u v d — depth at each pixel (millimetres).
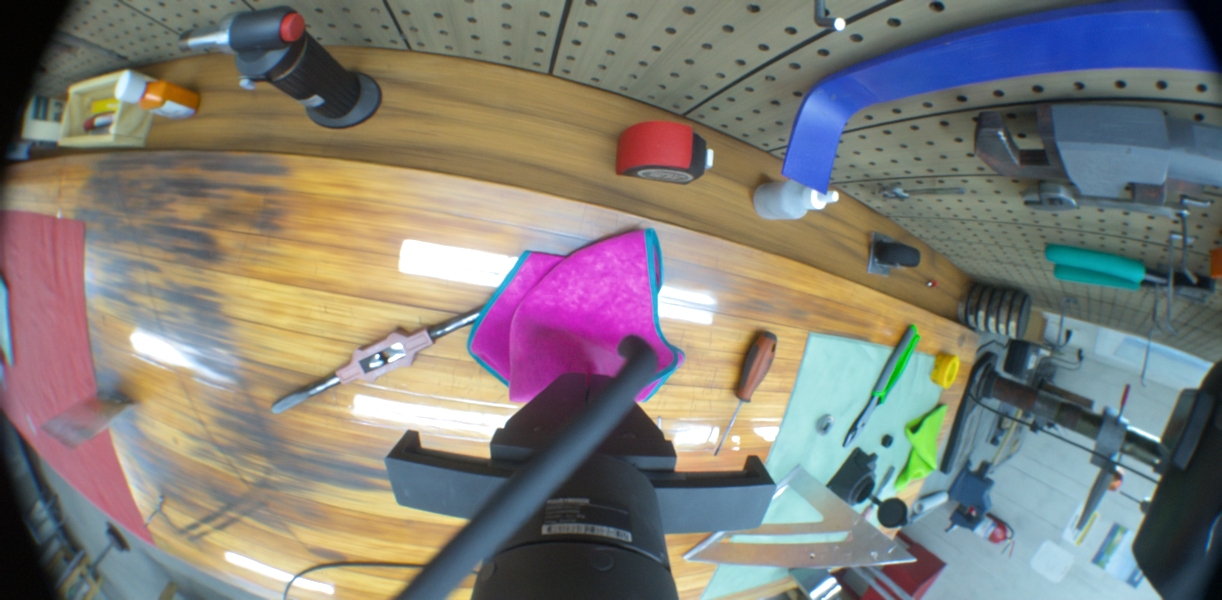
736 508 124
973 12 72
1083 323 487
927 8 86
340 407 246
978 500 698
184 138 156
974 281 577
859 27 120
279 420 227
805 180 200
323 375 237
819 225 395
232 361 202
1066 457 994
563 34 196
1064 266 223
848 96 167
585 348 237
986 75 91
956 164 203
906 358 440
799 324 371
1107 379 834
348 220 222
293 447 235
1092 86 52
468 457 126
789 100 221
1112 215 110
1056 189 130
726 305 336
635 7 157
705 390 350
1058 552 811
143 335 150
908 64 116
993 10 64
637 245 268
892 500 419
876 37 122
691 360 337
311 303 223
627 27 179
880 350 433
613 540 78
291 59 119
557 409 163
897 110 180
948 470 674
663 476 126
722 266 325
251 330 206
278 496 234
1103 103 53
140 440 152
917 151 215
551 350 232
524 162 286
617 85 266
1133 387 650
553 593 60
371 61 220
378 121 238
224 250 184
